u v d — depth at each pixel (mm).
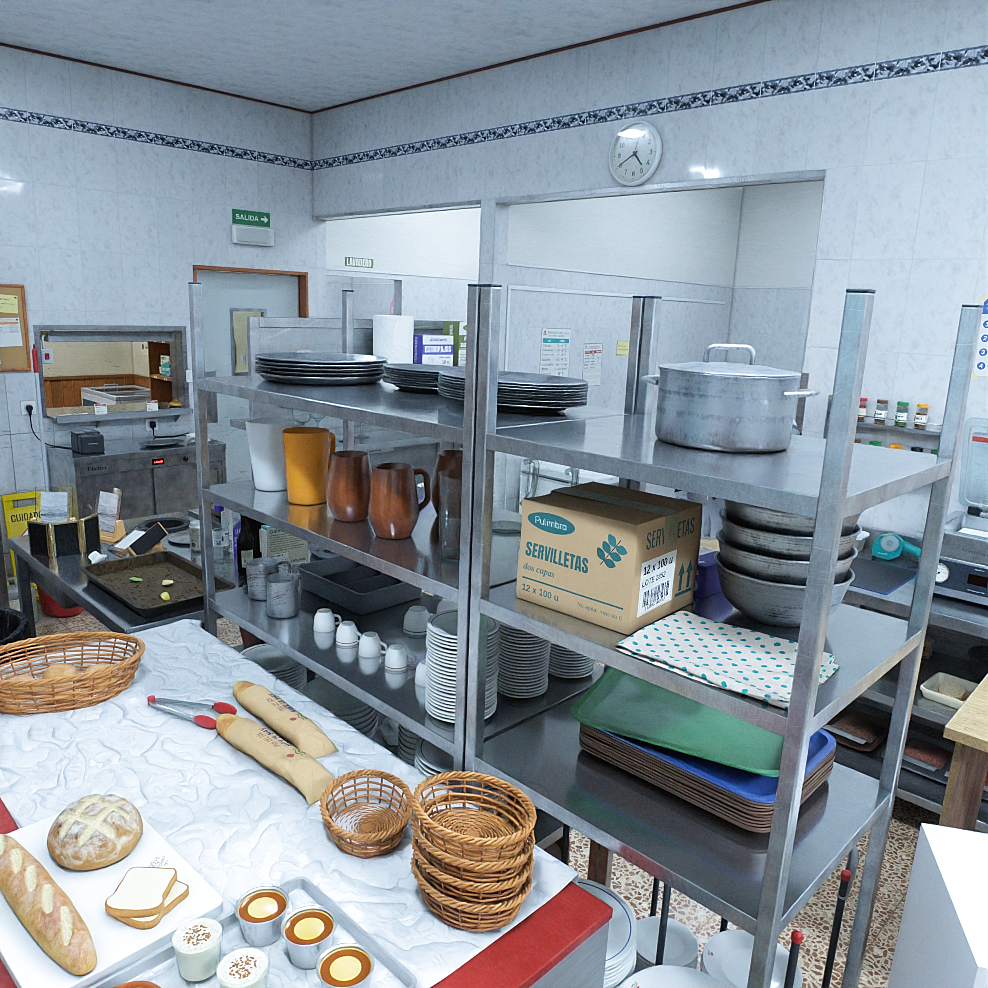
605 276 5608
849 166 3304
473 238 7598
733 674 1214
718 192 6450
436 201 5082
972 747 2114
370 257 6804
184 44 4392
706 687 1189
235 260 5689
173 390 5730
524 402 1730
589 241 5411
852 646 1358
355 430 3451
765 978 1185
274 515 2044
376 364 2222
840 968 2268
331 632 2171
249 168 5628
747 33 3523
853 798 1499
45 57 4601
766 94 3504
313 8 3792
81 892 1261
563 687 1907
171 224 5317
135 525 3351
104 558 2882
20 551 3003
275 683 2021
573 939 1239
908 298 3219
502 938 1235
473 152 4796
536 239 5038
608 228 5530
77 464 4700
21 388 4859
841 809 1464
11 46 4464
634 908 2480
